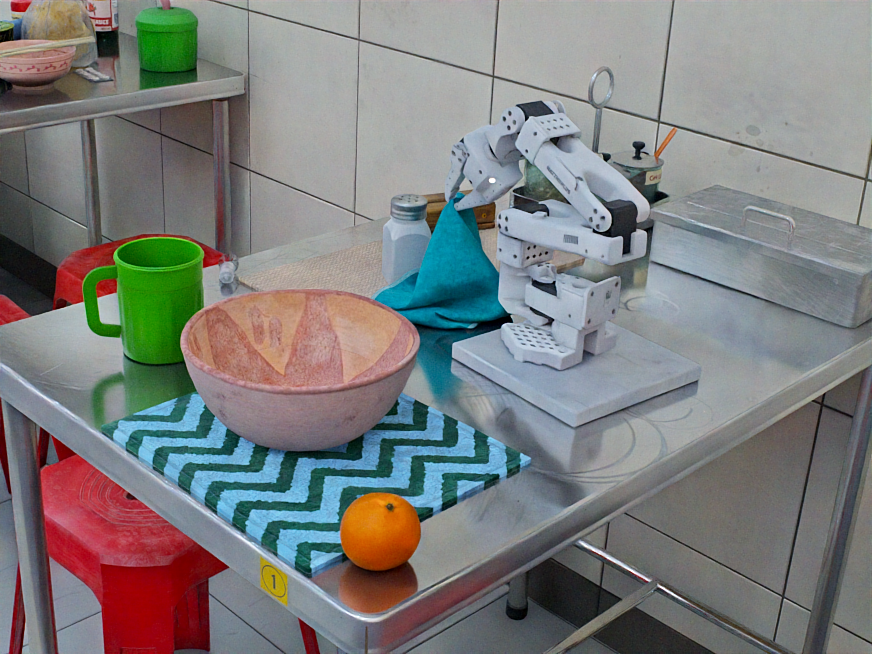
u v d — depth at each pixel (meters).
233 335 1.112
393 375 1.002
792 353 1.280
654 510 1.858
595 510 1.017
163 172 2.606
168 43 2.229
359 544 0.880
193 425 1.077
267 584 0.922
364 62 2.065
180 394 1.136
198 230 2.565
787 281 1.379
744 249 1.405
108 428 1.065
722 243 1.423
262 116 2.307
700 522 1.800
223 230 2.391
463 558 0.923
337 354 1.136
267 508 0.964
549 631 2.036
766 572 1.736
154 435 1.058
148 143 2.620
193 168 2.519
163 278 1.149
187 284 1.165
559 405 1.120
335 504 0.974
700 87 1.610
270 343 1.133
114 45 2.440
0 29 2.156
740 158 1.595
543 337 1.209
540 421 1.122
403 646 1.984
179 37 2.234
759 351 1.281
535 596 2.103
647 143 1.695
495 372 1.182
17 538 1.300
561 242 1.148
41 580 1.320
